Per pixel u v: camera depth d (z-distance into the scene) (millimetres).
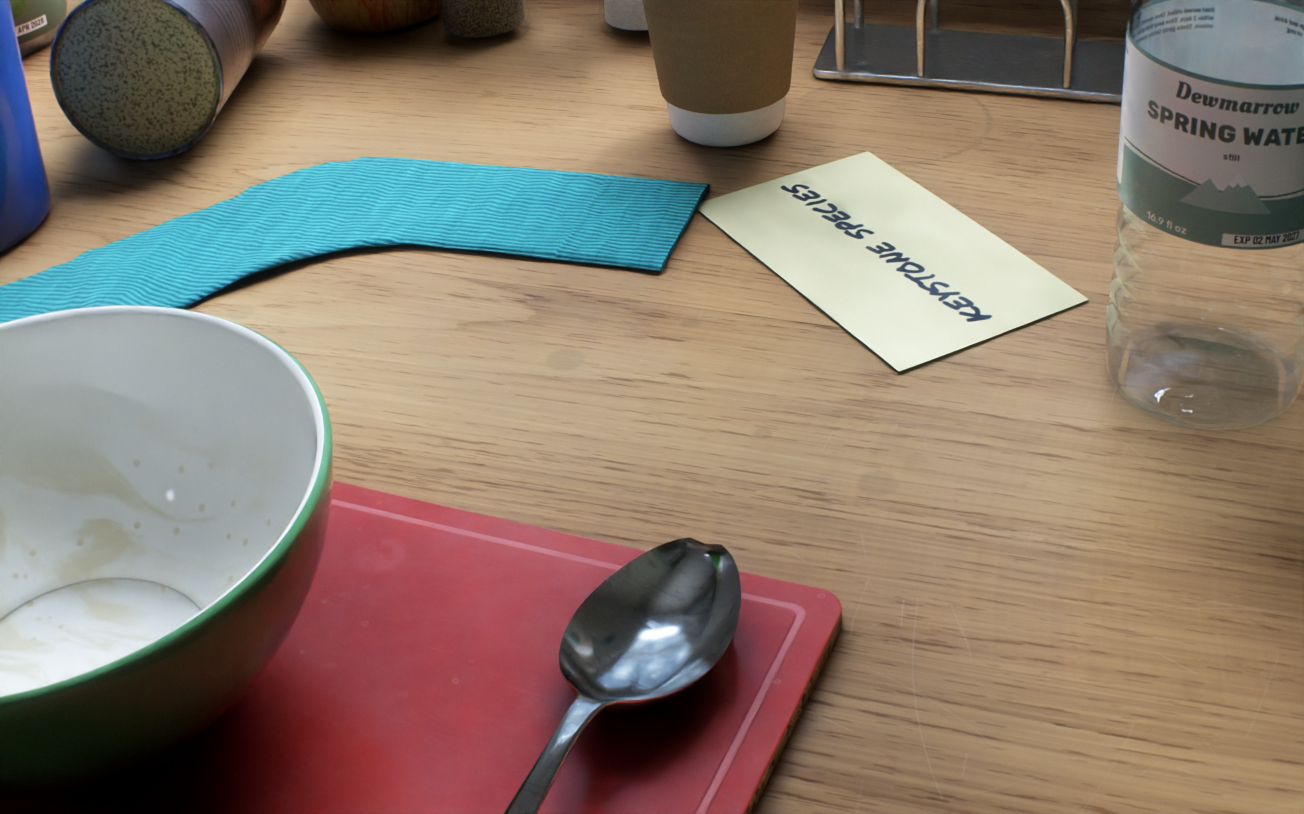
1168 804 365
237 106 707
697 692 398
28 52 781
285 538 345
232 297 574
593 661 401
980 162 621
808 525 456
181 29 639
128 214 632
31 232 622
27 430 432
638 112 672
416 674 408
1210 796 365
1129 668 402
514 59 725
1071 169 614
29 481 432
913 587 432
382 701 401
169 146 670
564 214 600
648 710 394
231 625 334
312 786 379
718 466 479
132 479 435
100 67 650
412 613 426
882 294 547
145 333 427
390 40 754
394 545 449
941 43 704
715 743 384
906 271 558
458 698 400
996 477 467
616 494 472
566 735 365
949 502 460
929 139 639
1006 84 668
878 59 693
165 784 380
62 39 644
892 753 385
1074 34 696
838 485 469
